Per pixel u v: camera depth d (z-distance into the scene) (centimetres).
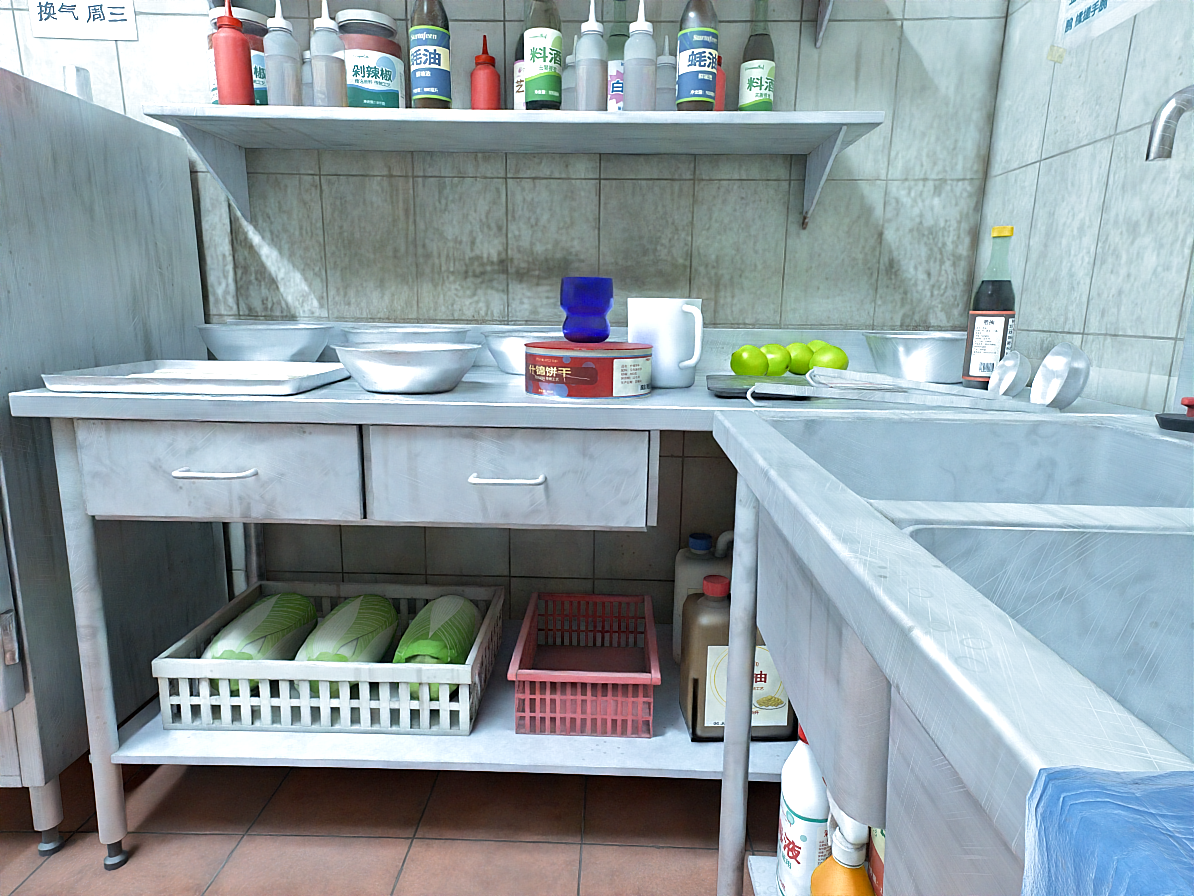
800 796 93.9
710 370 162.4
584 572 175.0
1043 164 134.7
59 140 121.9
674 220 158.8
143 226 142.6
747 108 147.0
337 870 125.5
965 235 157.5
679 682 146.9
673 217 158.7
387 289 163.7
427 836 133.3
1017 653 31.1
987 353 123.2
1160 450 85.5
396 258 162.4
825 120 129.0
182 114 132.5
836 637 62.4
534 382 111.5
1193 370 96.6
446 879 123.7
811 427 97.0
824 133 136.6
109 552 134.8
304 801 142.3
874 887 98.6
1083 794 21.8
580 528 111.4
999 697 27.6
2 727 119.8
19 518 114.9
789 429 97.1
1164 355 104.3
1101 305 117.6
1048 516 51.7
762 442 77.7
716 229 158.9
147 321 144.0
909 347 137.2
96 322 130.4
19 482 114.8
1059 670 29.8
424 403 105.5
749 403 108.5
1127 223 112.5
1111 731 25.7
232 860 127.8
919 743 45.5
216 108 132.1
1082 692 28.2
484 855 129.0
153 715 133.8
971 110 152.9
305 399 106.1
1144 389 107.9
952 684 29.4
